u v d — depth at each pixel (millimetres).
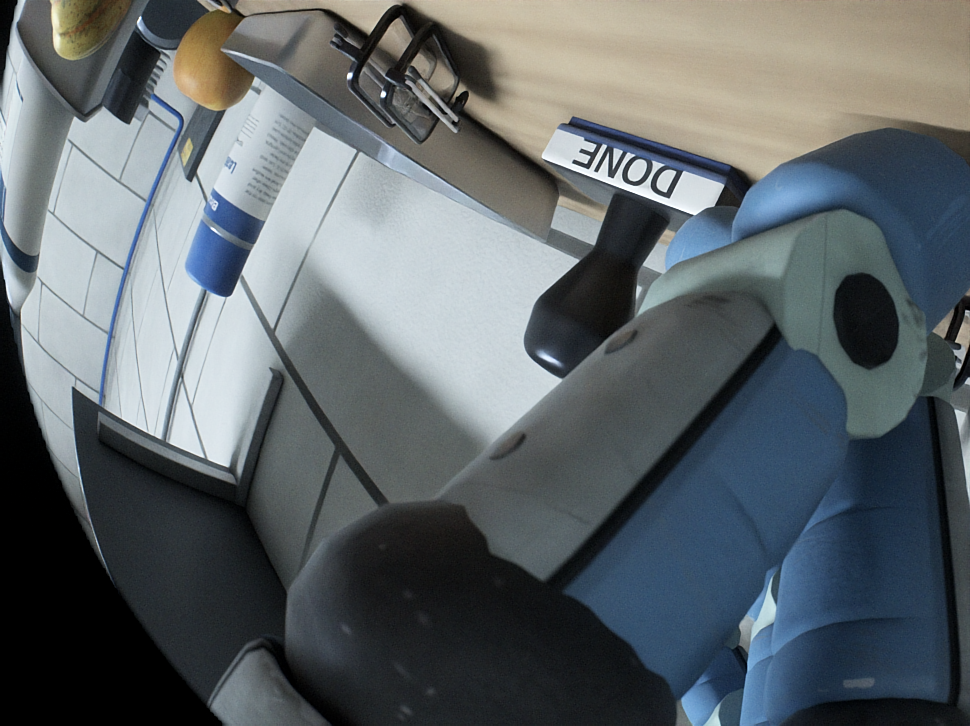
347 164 595
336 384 440
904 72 91
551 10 123
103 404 1027
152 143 1219
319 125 689
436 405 379
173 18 547
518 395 353
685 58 119
